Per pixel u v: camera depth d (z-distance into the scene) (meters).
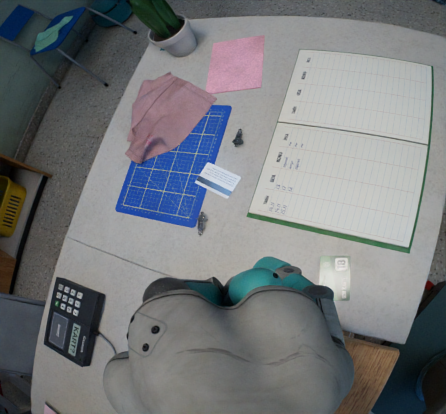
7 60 1.927
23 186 2.092
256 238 0.693
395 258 0.579
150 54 0.962
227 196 0.739
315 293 0.232
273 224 0.687
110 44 2.285
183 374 0.118
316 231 0.648
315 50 0.739
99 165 0.914
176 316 0.137
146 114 0.873
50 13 2.065
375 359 0.334
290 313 0.139
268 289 0.150
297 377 0.123
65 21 1.871
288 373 0.124
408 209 0.580
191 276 0.725
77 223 0.892
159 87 0.871
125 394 0.143
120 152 0.895
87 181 0.916
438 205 0.569
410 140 0.608
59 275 0.874
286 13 1.753
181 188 0.788
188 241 0.749
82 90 2.245
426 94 0.612
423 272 0.552
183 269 0.736
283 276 0.267
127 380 0.146
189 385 0.115
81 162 2.036
